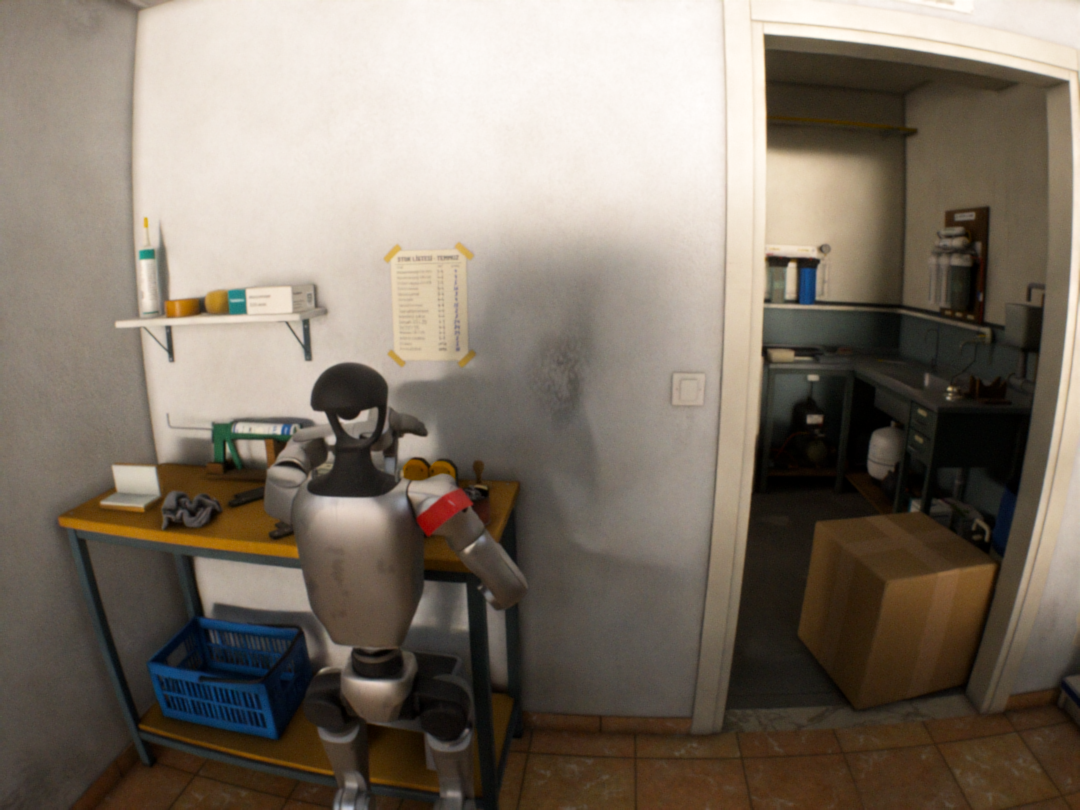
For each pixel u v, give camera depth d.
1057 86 1.396
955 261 3.092
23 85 1.177
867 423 4.384
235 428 1.702
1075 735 1.571
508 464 1.755
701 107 1.492
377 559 0.975
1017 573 1.701
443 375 1.717
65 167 1.388
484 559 1.016
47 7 1.185
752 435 1.664
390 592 0.993
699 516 1.733
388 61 1.538
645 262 1.596
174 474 1.757
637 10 1.450
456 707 1.092
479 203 1.604
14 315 1.268
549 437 1.725
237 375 1.782
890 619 1.840
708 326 1.616
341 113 1.581
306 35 1.538
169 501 1.419
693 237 1.569
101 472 1.612
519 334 1.671
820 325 4.268
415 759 1.582
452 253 1.638
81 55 1.359
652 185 1.551
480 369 1.702
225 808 1.497
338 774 1.195
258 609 1.966
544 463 1.743
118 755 1.543
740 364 1.617
